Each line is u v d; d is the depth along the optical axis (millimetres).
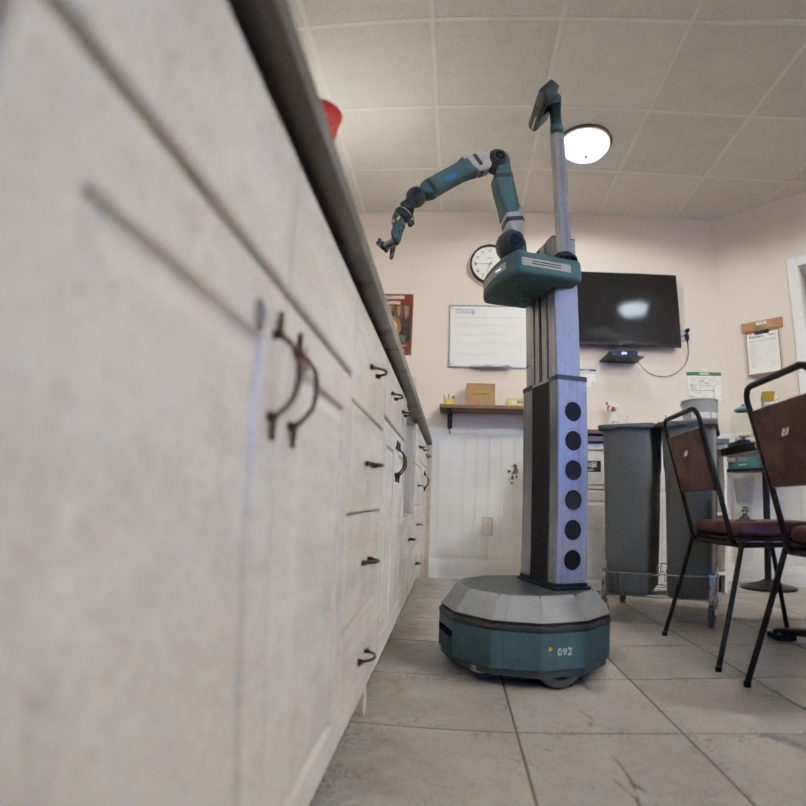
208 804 356
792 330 3276
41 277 205
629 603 2702
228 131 382
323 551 729
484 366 3751
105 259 250
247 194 428
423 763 987
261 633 480
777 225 3411
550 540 1666
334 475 793
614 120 2853
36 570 210
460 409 3603
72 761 219
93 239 242
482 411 3645
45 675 209
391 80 2680
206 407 371
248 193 430
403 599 2033
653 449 2411
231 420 415
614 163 3253
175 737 314
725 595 2845
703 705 1256
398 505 1762
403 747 1057
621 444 2423
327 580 754
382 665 1630
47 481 218
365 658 1109
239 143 404
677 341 3596
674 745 1041
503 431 3697
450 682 1487
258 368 477
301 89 479
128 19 248
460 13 2228
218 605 389
